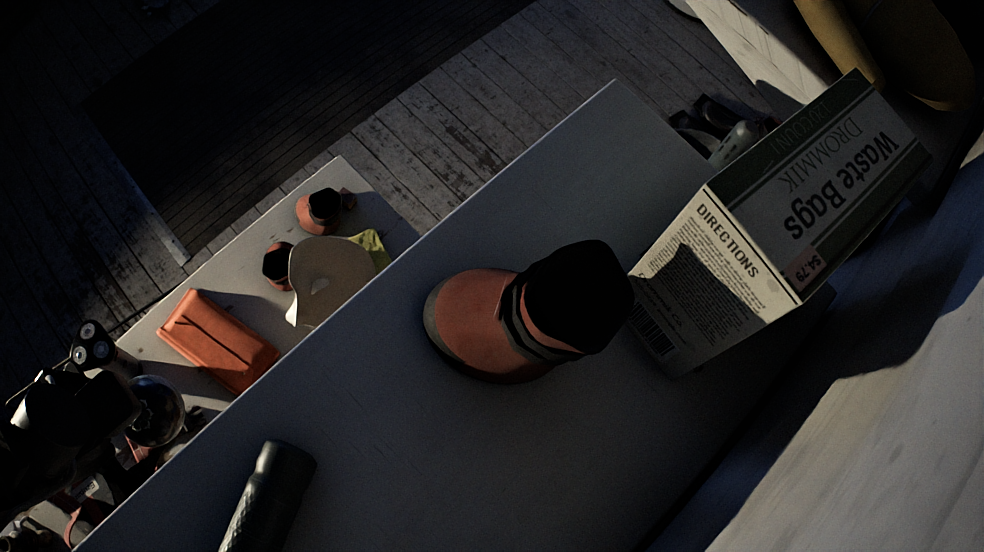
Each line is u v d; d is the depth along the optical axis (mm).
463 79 1954
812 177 272
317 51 1930
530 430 373
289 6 1976
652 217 426
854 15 385
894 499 184
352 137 1848
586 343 315
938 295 282
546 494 362
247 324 1000
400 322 385
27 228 1641
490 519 354
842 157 279
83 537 855
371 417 365
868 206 272
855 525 191
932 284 297
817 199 269
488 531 351
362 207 1086
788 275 255
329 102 1873
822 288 425
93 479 885
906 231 406
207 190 1743
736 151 937
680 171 441
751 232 259
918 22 376
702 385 393
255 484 318
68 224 1661
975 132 419
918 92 384
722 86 2070
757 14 409
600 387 386
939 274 297
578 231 417
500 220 413
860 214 270
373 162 1829
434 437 365
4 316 1550
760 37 412
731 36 446
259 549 306
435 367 378
